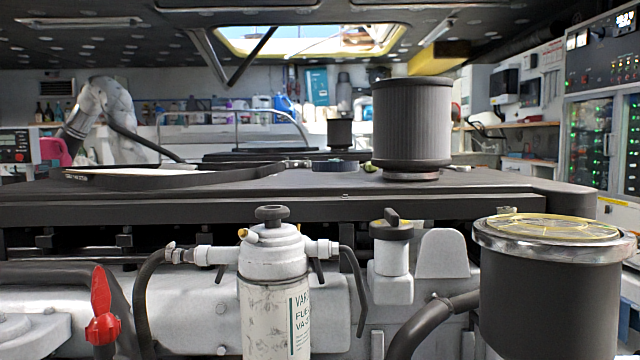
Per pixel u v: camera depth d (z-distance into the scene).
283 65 4.018
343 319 0.646
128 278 0.730
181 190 0.770
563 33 2.277
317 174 1.036
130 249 0.764
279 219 0.543
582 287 0.487
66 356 0.663
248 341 0.531
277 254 0.510
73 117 2.660
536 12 2.393
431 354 0.760
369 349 0.759
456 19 2.484
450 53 3.124
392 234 0.629
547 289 0.497
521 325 0.519
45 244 0.755
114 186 0.789
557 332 0.498
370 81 3.898
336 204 0.725
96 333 0.486
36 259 0.740
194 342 0.653
